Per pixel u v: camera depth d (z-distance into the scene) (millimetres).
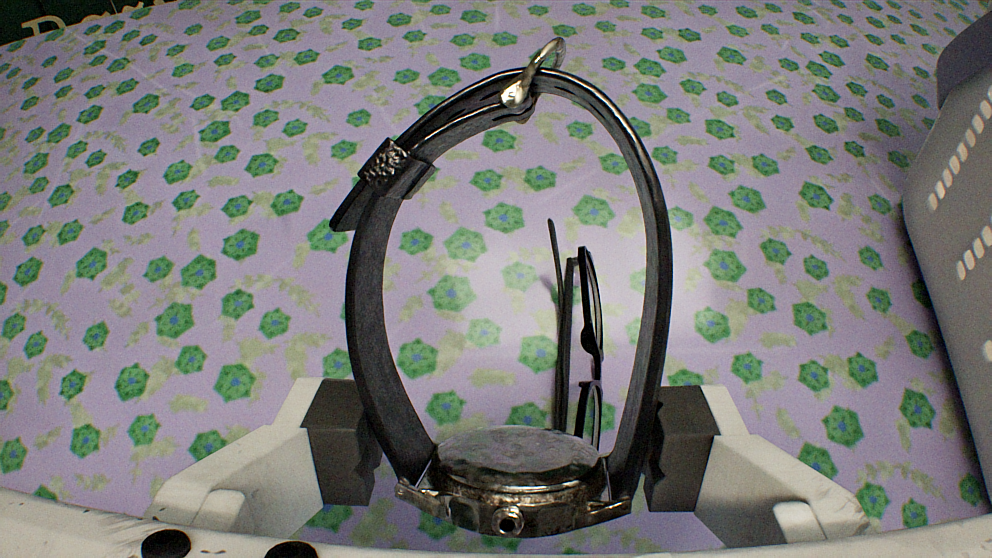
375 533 243
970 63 231
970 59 230
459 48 433
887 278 321
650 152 373
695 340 297
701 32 457
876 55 458
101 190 353
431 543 241
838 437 267
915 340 297
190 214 341
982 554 53
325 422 95
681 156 372
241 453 86
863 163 376
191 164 365
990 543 54
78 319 298
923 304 311
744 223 342
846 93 421
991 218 235
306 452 95
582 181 357
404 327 300
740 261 326
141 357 286
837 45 461
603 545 241
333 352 291
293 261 322
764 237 336
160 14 477
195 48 441
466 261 323
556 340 297
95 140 381
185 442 262
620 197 351
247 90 407
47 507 62
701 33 456
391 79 411
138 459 255
